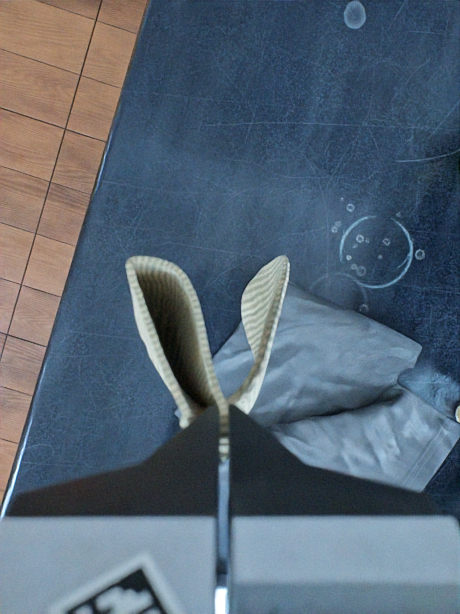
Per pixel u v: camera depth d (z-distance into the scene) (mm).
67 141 1123
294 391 347
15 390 1175
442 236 342
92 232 340
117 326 346
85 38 1103
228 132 335
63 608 54
